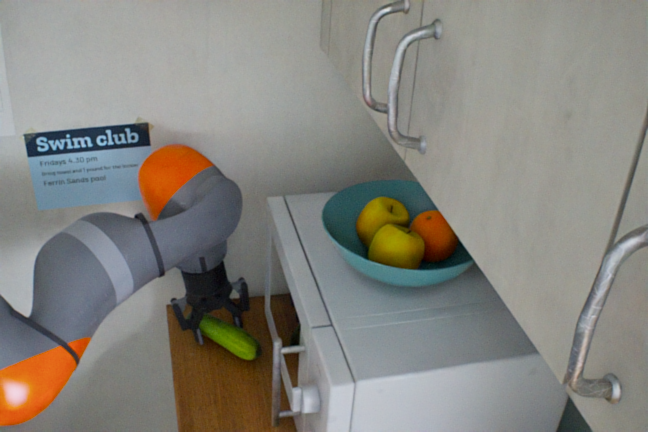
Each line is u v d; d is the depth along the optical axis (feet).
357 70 3.202
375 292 3.286
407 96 2.607
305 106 4.039
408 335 3.034
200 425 3.648
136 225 3.262
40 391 2.791
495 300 3.280
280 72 3.899
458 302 3.252
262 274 4.562
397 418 2.941
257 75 3.877
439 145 2.349
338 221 3.530
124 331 4.538
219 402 3.801
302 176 4.266
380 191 3.708
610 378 1.466
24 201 3.915
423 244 3.250
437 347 2.974
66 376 2.925
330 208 3.488
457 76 2.168
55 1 3.413
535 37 1.701
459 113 2.175
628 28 1.348
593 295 1.298
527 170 1.795
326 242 3.627
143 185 3.576
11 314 2.825
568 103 1.586
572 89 1.565
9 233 3.992
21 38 3.462
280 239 3.653
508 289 1.939
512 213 1.890
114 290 3.152
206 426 3.645
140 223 3.279
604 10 1.418
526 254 1.829
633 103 1.356
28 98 3.626
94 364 4.619
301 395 2.980
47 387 2.818
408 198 3.722
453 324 3.112
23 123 3.687
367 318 3.119
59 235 3.162
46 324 2.898
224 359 4.100
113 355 4.617
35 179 3.863
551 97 1.655
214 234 3.495
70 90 3.662
